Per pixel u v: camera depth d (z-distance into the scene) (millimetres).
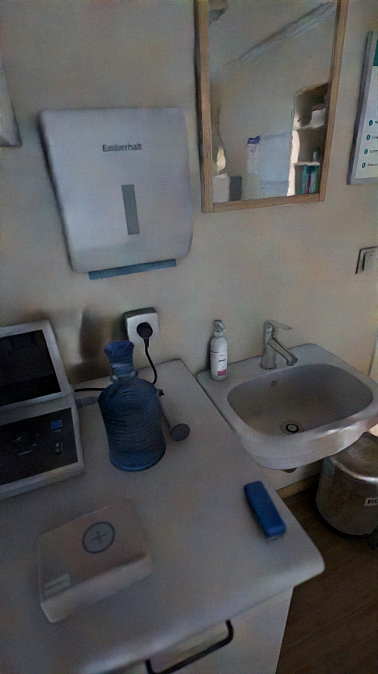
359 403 927
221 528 503
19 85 582
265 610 556
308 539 479
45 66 583
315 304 1068
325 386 1033
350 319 1158
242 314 981
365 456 1219
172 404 725
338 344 1194
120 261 681
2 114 390
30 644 388
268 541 478
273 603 555
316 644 1047
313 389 1047
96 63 606
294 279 993
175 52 642
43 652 380
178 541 489
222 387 927
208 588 431
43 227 695
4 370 642
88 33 584
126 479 595
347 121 832
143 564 431
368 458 1210
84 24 576
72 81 606
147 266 731
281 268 958
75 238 606
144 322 830
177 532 501
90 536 452
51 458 596
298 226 916
